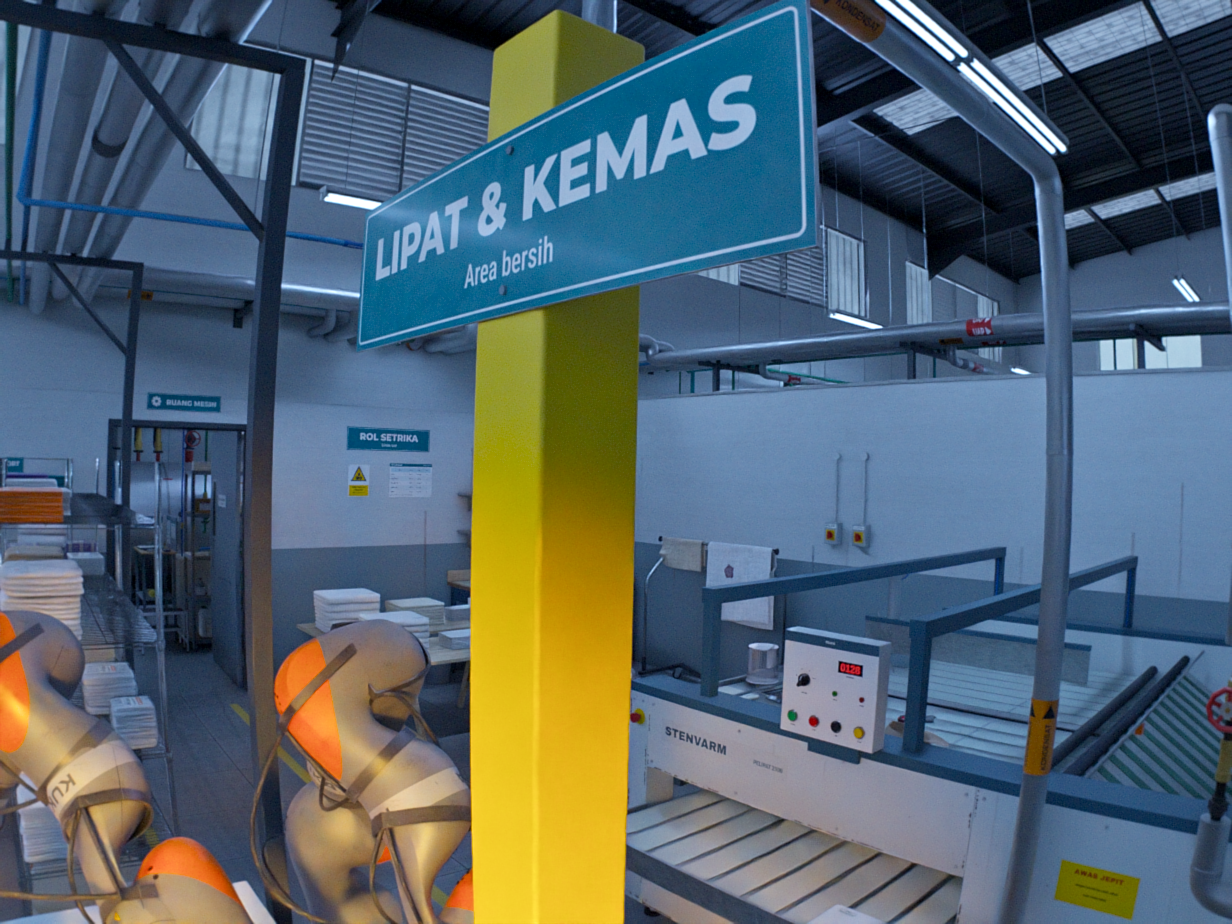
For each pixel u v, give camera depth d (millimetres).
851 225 11672
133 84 1811
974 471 5441
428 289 746
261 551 1744
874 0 7028
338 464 6670
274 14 6068
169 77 1873
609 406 653
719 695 3055
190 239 5775
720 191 471
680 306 9293
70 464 4732
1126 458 4597
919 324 5745
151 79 1835
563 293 586
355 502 6775
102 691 2765
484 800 664
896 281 12527
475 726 675
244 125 6168
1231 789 2740
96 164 2354
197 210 5796
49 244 3240
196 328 5847
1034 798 1825
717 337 9708
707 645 3035
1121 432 4625
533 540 613
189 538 9386
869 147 10227
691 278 9410
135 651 7133
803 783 2604
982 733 3255
